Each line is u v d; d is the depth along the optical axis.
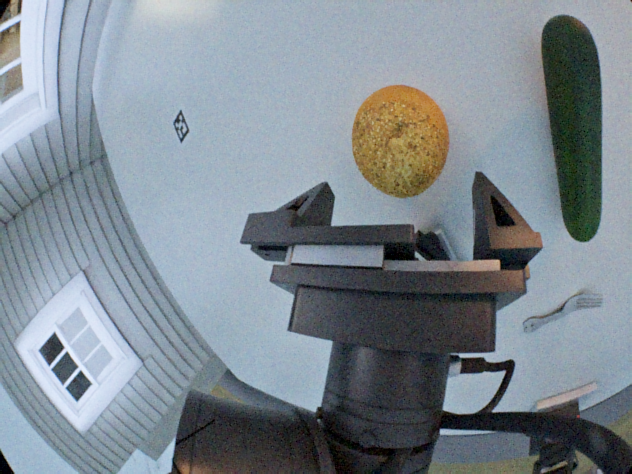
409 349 0.063
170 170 0.312
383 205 0.185
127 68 0.253
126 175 0.442
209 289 0.444
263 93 0.182
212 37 0.169
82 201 0.913
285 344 0.396
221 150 0.238
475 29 0.086
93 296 0.910
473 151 0.131
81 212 0.901
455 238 0.167
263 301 0.351
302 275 0.088
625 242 0.058
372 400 0.062
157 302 1.359
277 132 0.196
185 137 0.257
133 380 1.011
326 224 0.140
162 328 1.343
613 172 0.056
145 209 0.451
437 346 0.060
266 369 0.539
